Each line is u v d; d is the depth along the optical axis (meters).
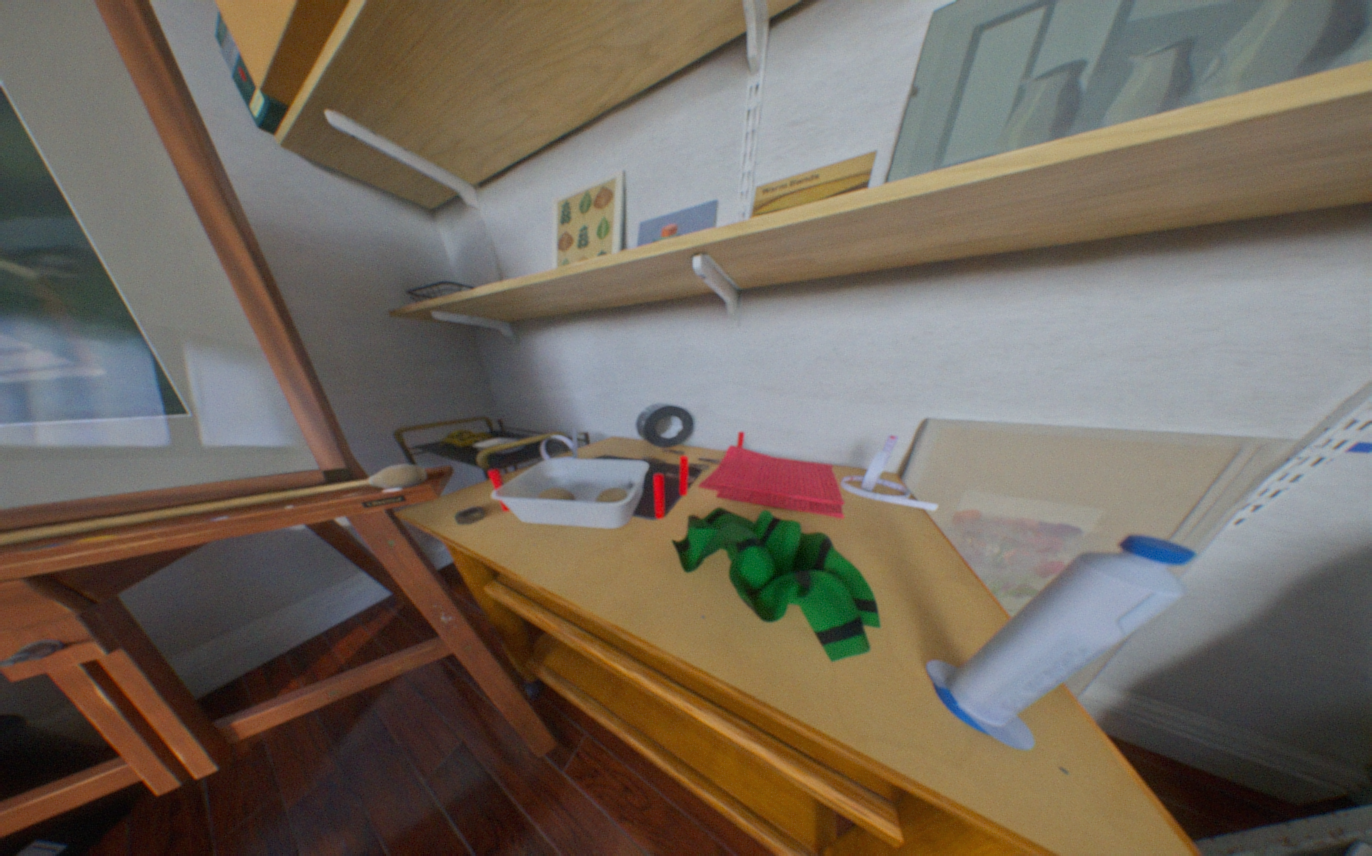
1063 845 0.114
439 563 1.050
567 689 0.534
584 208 0.602
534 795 0.491
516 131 0.555
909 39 0.343
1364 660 0.386
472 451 0.741
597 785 0.502
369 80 0.455
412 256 0.819
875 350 0.490
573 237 0.629
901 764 0.138
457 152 0.607
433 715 0.606
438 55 0.420
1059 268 0.364
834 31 0.366
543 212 0.673
